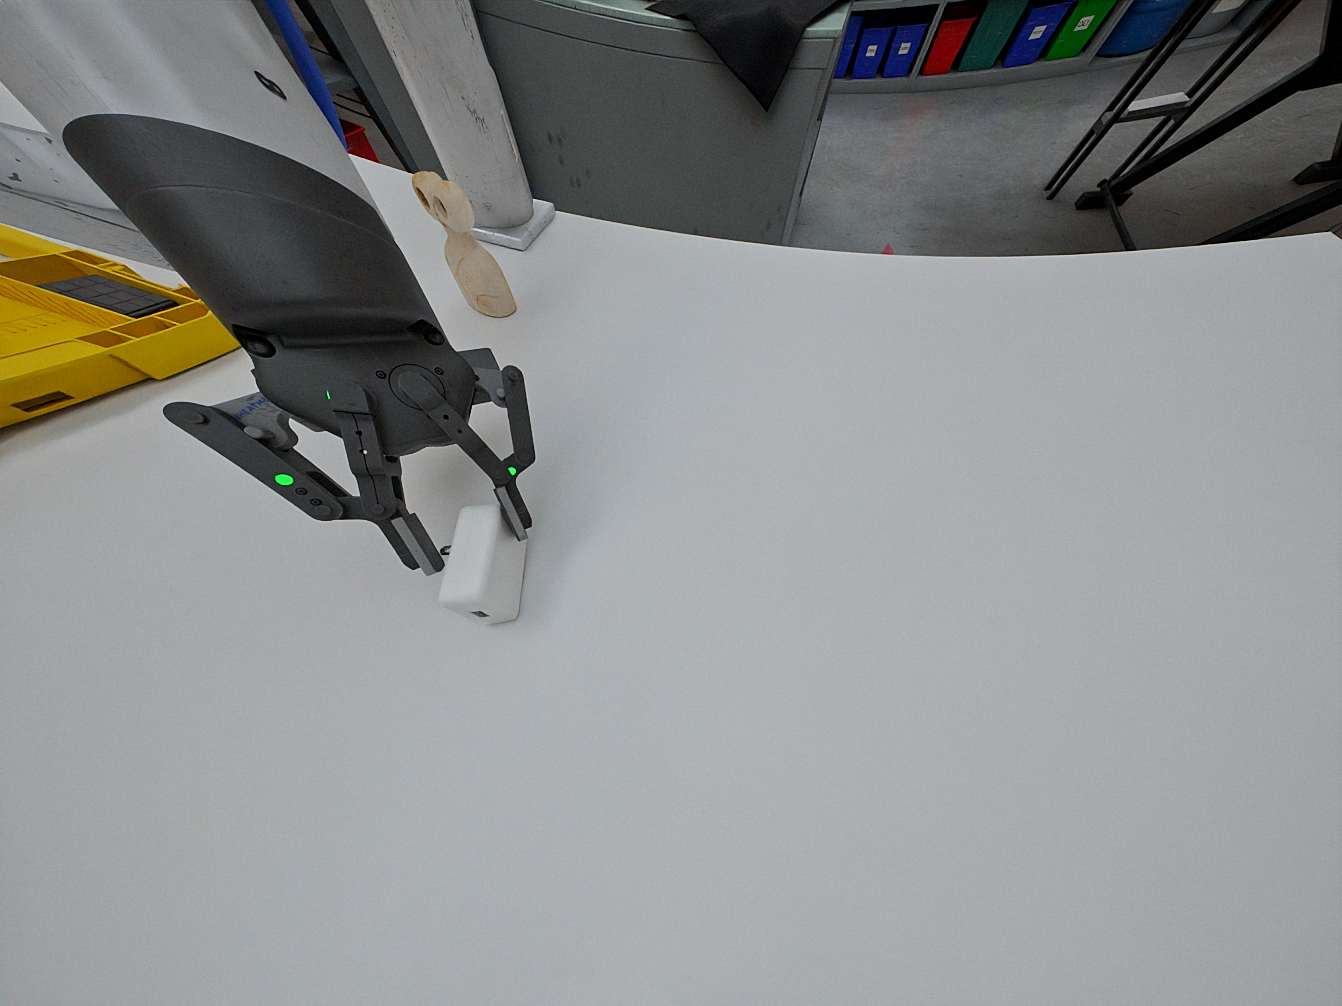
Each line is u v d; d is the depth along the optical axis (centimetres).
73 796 20.0
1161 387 35.2
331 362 17.8
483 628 23.3
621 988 16.2
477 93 41.3
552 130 111.4
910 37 344.2
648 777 19.4
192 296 36.6
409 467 30.0
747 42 90.0
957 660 22.8
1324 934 18.6
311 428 24.2
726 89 96.0
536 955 16.6
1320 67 211.5
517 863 17.9
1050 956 17.3
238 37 15.2
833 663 22.5
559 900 17.3
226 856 18.6
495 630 23.3
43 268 36.5
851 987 16.5
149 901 18.1
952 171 281.6
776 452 31.5
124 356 32.0
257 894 17.9
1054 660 23.1
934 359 38.2
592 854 18.0
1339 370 35.3
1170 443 31.9
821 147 312.4
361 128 202.5
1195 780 20.6
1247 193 235.3
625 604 24.2
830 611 24.2
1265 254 44.0
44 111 14.3
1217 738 21.6
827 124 334.2
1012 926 17.6
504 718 20.8
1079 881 18.5
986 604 24.7
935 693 21.8
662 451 31.4
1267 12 218.2
